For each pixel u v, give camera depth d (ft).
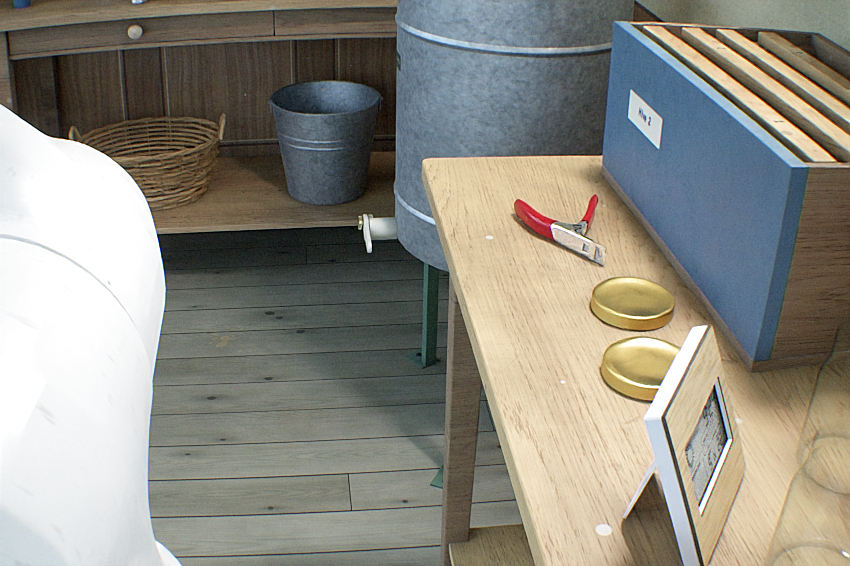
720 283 2.973
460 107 5.274
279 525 5.933
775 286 2.650
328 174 8.205
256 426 6.795
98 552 0.802
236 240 9.243
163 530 5.843
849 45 3.983
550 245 3.475
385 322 8.020
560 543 2.188
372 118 8.182
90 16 6.881
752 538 2.181
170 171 8.823
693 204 3.142
